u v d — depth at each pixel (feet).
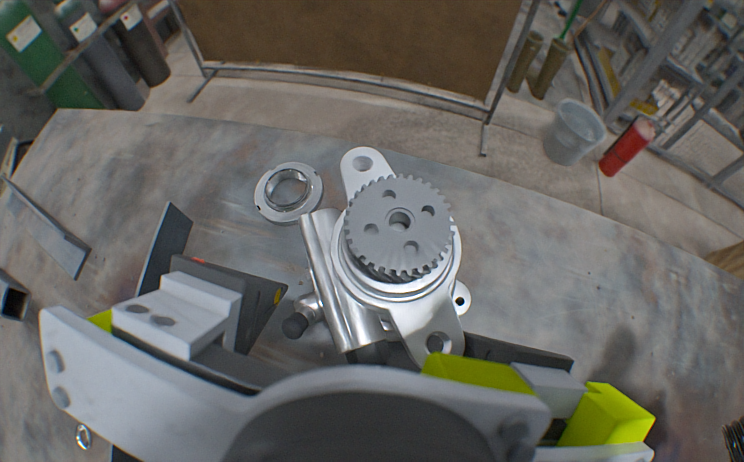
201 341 0.184
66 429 0.498
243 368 0.184
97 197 0.801
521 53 4.364
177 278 0.232
